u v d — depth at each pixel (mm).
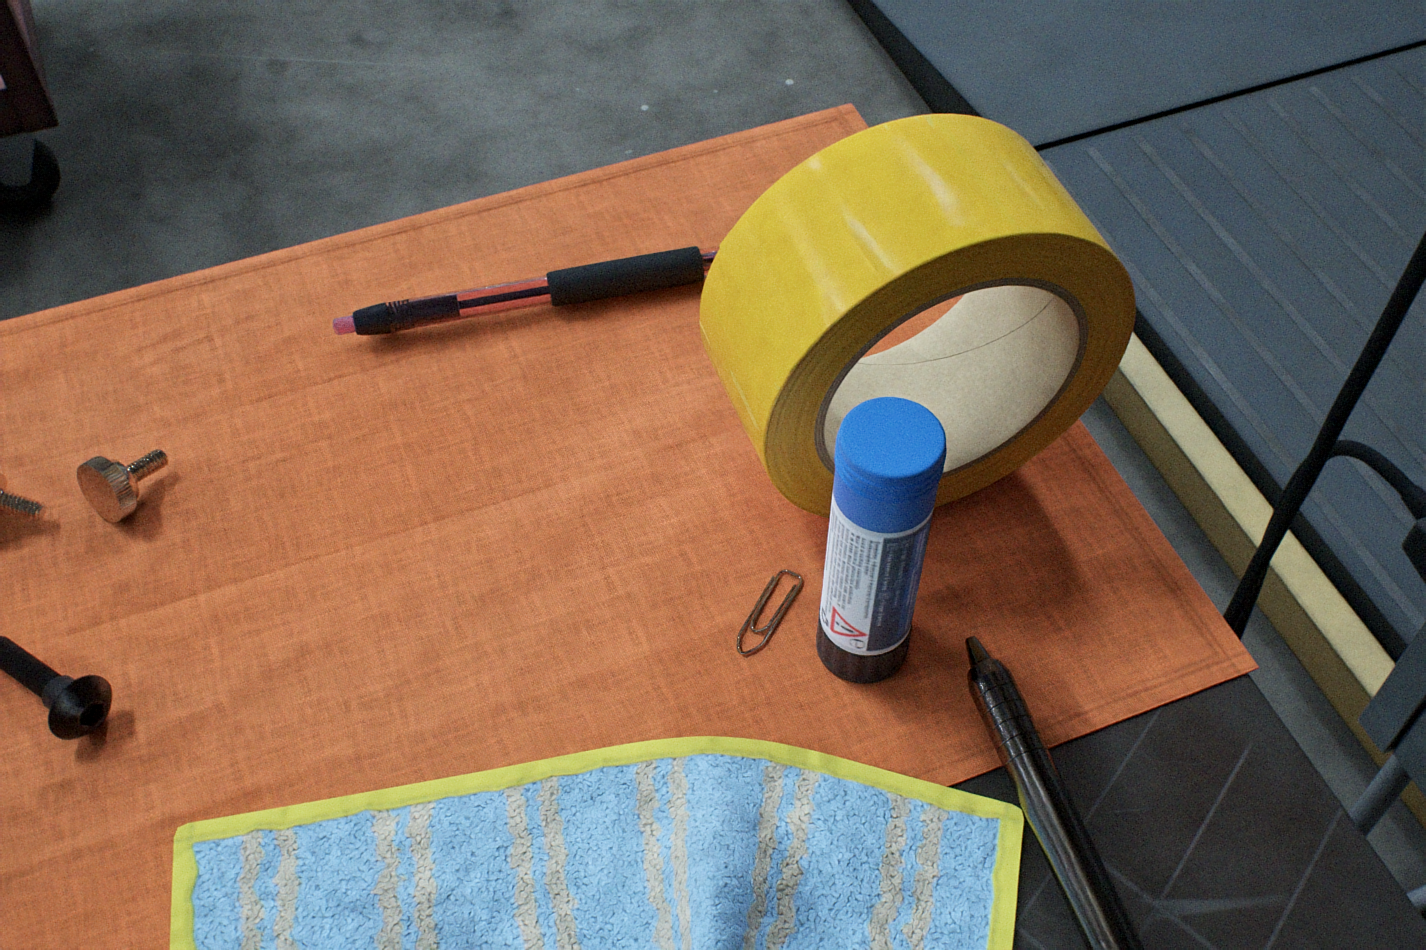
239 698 419
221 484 466
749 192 550
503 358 499
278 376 493
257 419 482
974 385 459
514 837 392
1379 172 1740
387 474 469
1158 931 381
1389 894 387
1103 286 406
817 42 2014
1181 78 1847
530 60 1986
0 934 377
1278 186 1724
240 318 510
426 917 379
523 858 388
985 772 407
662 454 474
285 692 421
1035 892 387
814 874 387
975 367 461
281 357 499
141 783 403
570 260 528
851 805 398
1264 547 631
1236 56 1877
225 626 434
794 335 386
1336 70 1858
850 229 385
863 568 381
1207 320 1592
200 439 477
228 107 1923
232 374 494
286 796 401
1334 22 1924
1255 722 418
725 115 1918
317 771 406
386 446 475
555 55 1993
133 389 490
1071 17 1952
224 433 478
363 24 2033
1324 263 1646
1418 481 1460
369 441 477
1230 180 1728
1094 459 474
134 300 515
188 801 400
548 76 1966
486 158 1864
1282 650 1431
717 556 450
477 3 2064
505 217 541
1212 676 426
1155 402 1544
